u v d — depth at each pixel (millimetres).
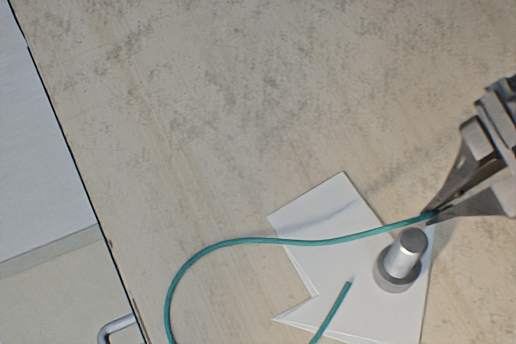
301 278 485
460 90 534
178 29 561
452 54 546
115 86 544
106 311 1391
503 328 469
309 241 468
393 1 565
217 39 557
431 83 537
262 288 483
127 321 559
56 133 1060
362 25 558
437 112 528
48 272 1424
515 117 332
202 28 561
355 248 490
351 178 511
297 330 472
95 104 539
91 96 542
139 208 507
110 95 541
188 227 501
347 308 474
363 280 481
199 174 516
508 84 340
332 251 489
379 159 516
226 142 524
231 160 519
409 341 465
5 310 1398
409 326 469
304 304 476
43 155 1098
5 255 1345
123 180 515
